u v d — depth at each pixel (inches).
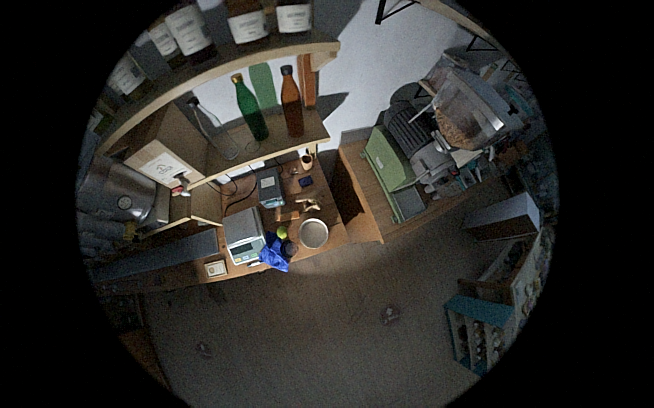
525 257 28.52
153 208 16.98
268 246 28.64
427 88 21.00
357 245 60.27
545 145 35.63
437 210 31.10
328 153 39.96
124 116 6.61
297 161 37.09
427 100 28.01
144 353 28.15
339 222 32.02
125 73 3.96
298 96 20.86
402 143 22.63
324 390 37.32
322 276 56.17
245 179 35.53
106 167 8.86
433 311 48.52
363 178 33.77
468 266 54.32
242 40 6.78
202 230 31.06
